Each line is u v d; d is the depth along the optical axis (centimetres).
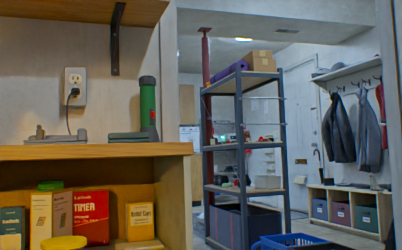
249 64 304.8
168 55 113.8
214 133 718.8
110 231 103.8
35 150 70.2
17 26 102.7
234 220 299.2
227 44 538.5
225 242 317.1
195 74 718.3
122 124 109.0
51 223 82.4
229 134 690.3
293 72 545.2
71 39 106.8
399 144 146.9
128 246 92.3
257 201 650.0
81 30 107.9
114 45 109.9
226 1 344.2
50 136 80.5
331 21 378.6
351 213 377.7
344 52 442.5
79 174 102.7
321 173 468.3
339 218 398.0
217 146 327.9
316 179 494.3
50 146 71.1
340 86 446.3
